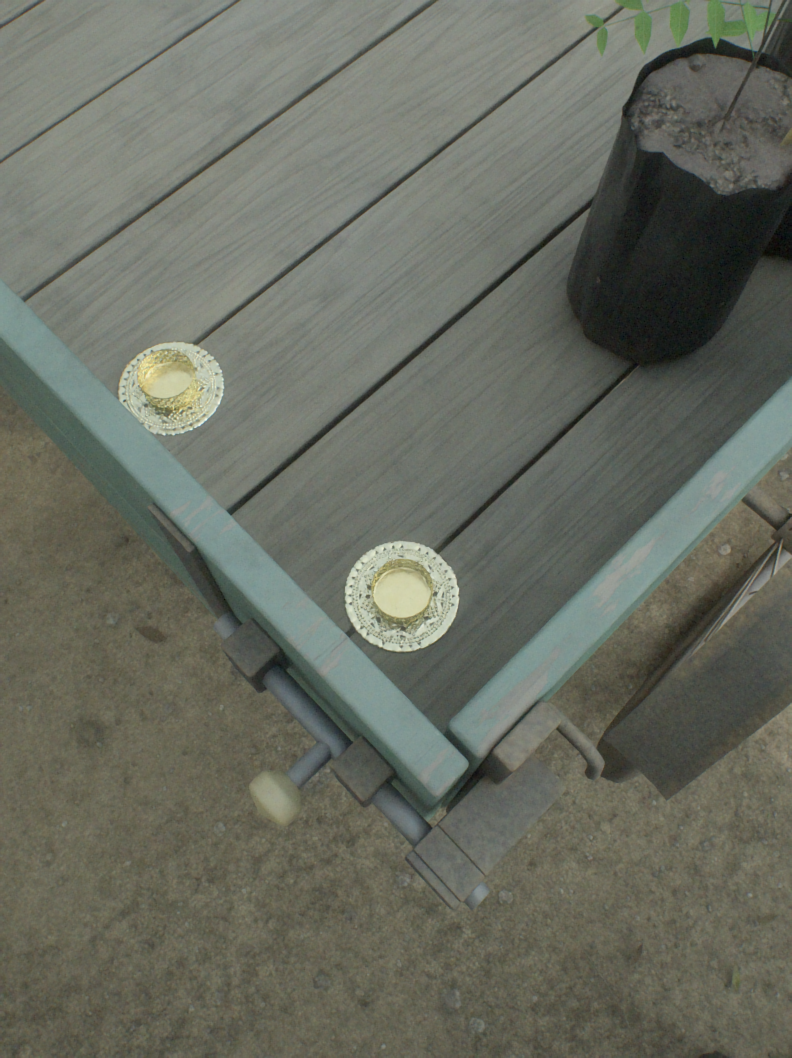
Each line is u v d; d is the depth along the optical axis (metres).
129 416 0.418
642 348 0.690
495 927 1.115
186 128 0.806
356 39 0.842
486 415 0.706
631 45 0.839
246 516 0.677
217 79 0.826
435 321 0.735
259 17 0.852
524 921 1.117
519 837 0.399
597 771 0.552
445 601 0.652
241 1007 1.084
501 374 0.718
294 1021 1.079
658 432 0.700
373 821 1.158
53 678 1.222
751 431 0.414
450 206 0.775
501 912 1.120
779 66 0.575
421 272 0.752
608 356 0.724
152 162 0.792
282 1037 1.073
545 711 0.366
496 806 0.403
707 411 0.706
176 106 0.815
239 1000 1.087
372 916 1.119
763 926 1.117
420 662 0.637
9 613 1.255
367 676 0.376
